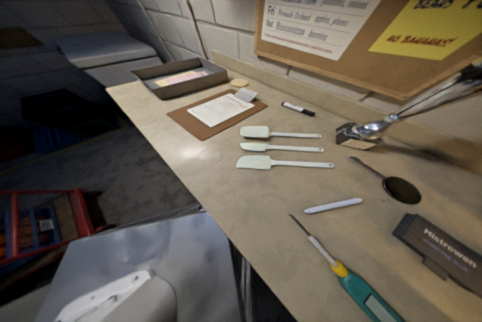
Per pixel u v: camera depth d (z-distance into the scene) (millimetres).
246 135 286
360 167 257
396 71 224
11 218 556
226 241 247
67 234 692
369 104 301
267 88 448
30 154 1214
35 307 525
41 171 1109
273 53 355
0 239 609
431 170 256
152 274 214
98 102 1488
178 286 209
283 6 261
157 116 344
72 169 1126
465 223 199
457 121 227
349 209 208
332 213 204
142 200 977
